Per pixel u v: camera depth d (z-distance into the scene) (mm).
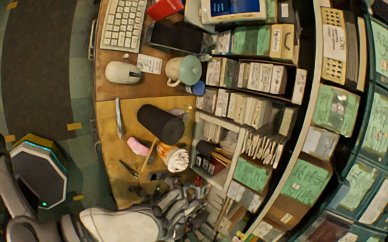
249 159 429
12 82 374
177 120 326
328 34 177
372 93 100
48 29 473
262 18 260
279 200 356
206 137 678
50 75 605
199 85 478
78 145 884
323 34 189
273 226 352
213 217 972
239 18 294
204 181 765
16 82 403
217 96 498
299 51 418
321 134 253
